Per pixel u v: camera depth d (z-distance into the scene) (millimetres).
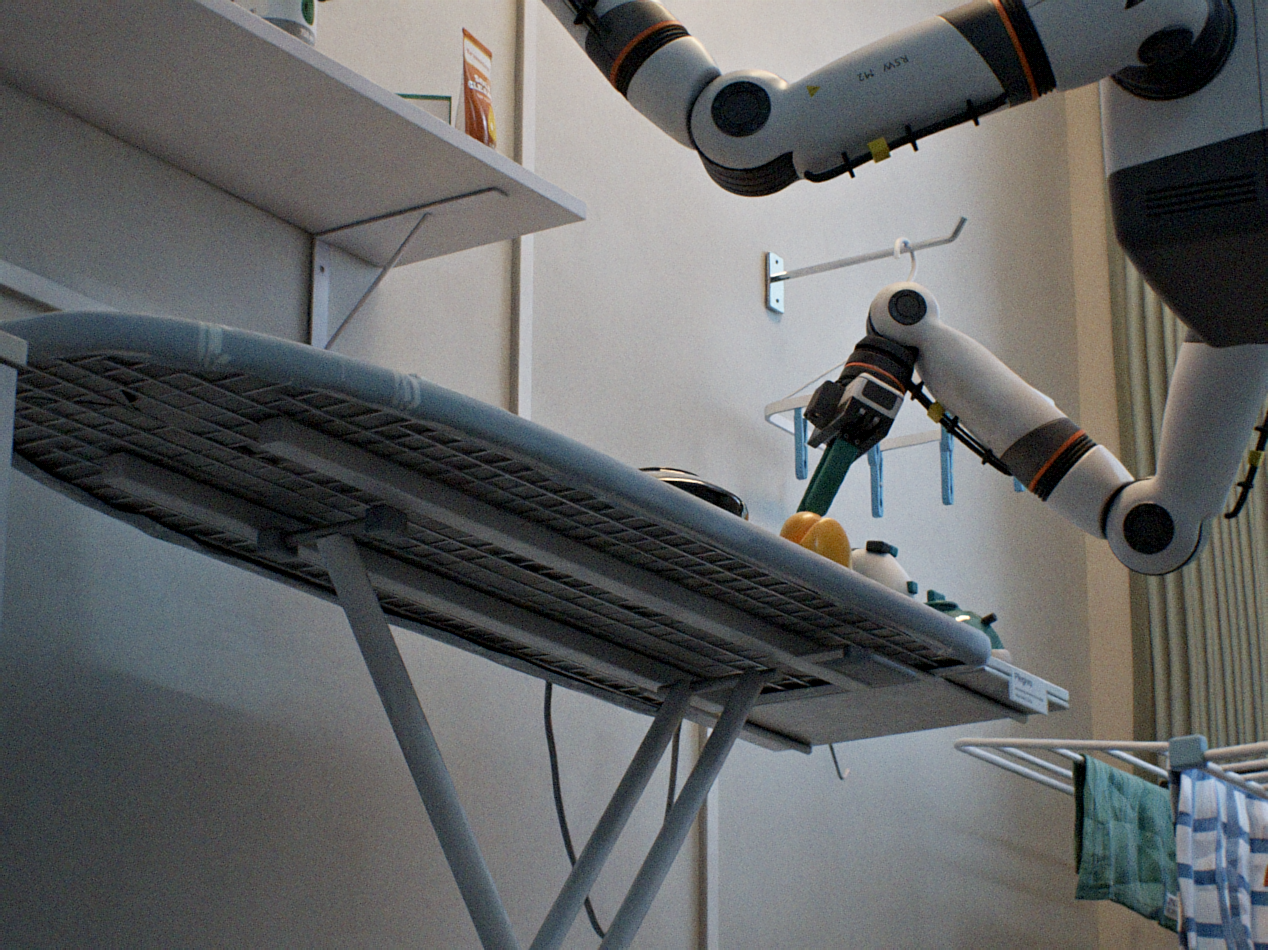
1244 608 4212
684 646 2967
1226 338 2834
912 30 2590
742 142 2578
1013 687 3075
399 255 3039
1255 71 2620
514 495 2534
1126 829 3862
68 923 2659
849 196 4034
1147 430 4362
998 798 4099
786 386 3818
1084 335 4532
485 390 3298
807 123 2577
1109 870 3793
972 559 4148
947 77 2567
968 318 4257
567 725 3319
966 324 4249
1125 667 4362
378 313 3167
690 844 3475
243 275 3000
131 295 2862
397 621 2863
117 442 2422
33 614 2688
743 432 3716
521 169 2978
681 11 3763
